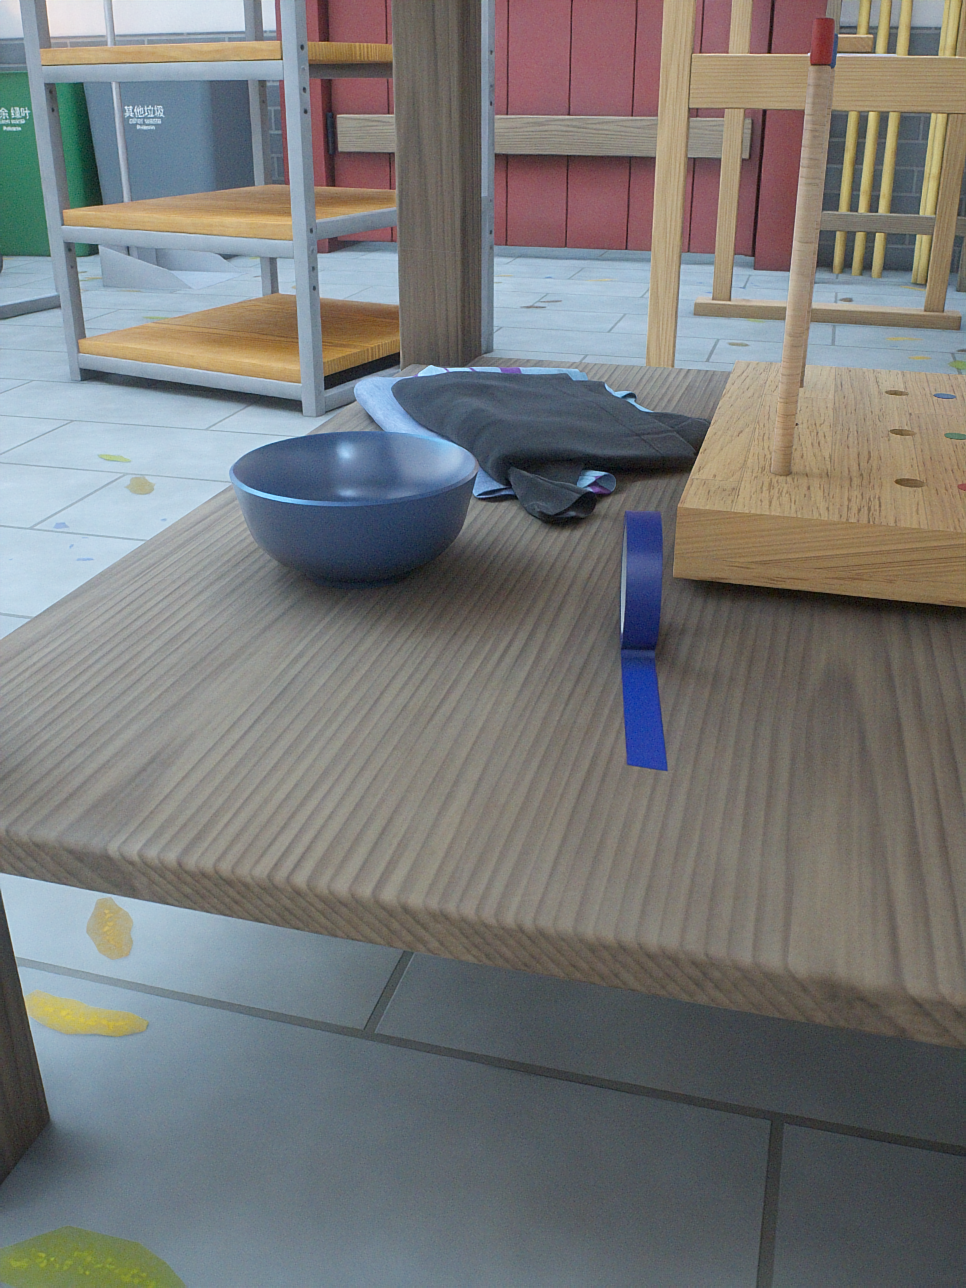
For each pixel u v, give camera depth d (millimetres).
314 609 585
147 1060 585
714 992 360
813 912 373
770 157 2827
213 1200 511
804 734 474
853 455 661
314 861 398
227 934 672
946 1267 479
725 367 1961
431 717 487
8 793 435
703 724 481
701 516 582
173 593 603
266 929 676
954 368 1966
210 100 2922
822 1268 480
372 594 601
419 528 574
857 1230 496
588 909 375
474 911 375
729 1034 601
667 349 1552
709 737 472
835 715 488
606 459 758
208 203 1847
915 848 404
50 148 1738
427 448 652
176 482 1414
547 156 3005
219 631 562
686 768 451
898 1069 578
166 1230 497
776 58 1382
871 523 562
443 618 575
